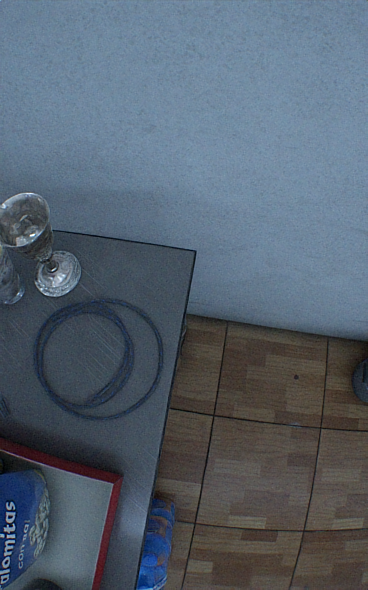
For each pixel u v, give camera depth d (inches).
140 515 18.39
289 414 56.10
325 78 17.77
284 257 38.50
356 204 27.86
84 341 22.09
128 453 19.74
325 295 45.61
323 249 35.45
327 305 48.53
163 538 30.78
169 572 46.20
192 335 60.69
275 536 48.61
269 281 44.72
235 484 52.00
